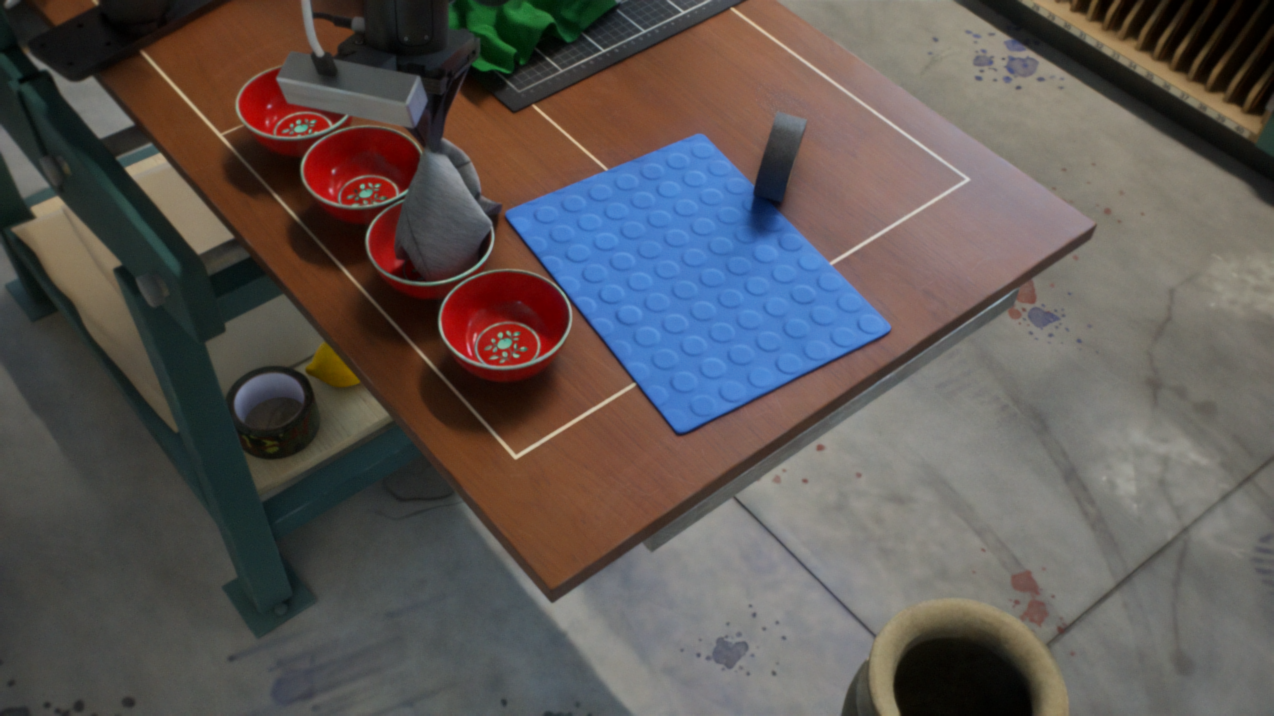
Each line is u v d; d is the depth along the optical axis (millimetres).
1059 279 2289
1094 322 2228
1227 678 1824
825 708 1778
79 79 1231
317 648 1816
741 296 1082
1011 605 1884
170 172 2110
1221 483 2027
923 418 2091
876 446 2054
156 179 2099
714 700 1780
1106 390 2136
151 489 1974
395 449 1809
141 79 1239
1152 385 2145
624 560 1913
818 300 1081
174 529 1931
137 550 1908
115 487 1975
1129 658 1838
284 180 1159
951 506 1987
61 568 1888
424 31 906
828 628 1853
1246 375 2163
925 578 1907
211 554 1906
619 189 1159
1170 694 1806
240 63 1258
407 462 1839
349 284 1083
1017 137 2521
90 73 1236
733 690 1790
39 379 2100
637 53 1283
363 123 1209
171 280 1190
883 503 1987
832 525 1960
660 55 1283
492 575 1893
